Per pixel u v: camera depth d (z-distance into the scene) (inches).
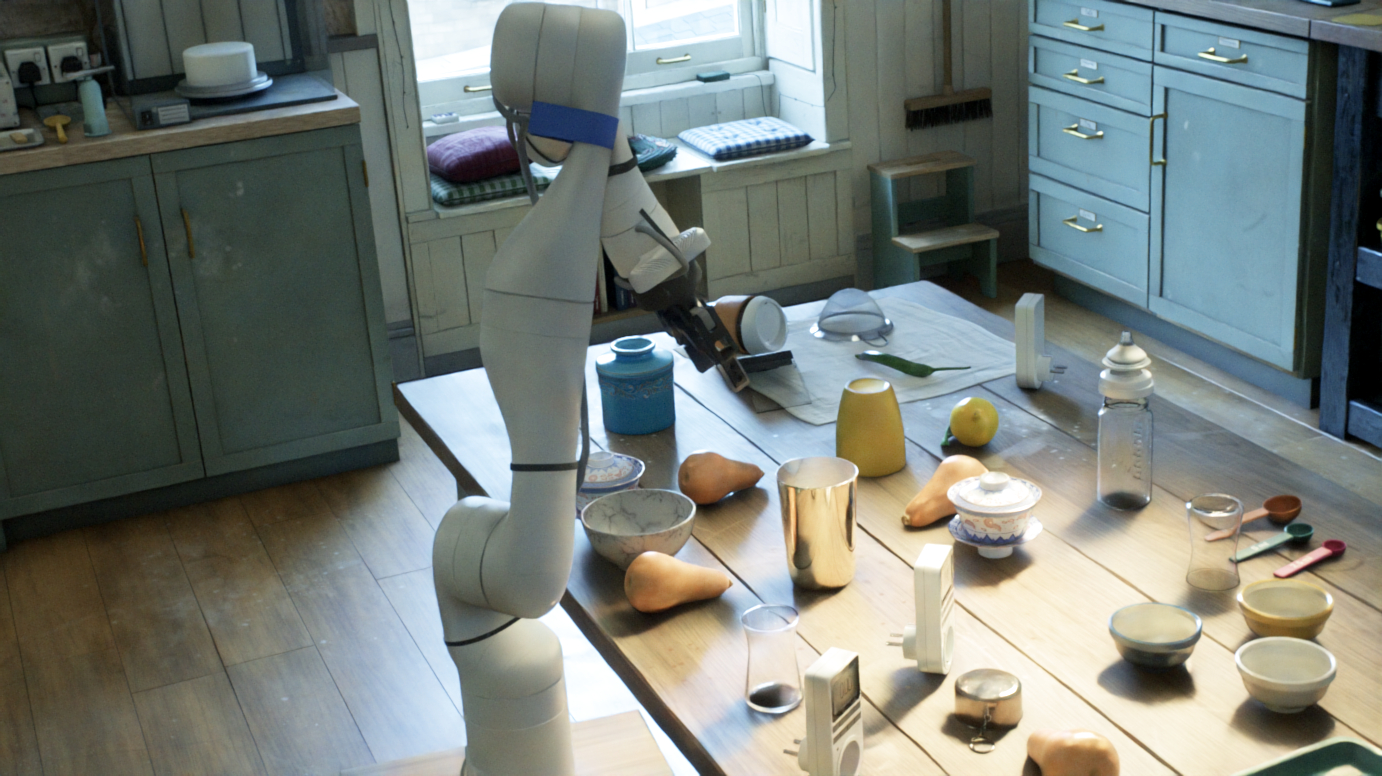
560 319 61.54
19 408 167.43
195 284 169.99
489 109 216.87
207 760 134.86
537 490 61.91
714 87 224.16
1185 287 191.22
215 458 175.32
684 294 76.80
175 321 170.07
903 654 75.42
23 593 162.92
